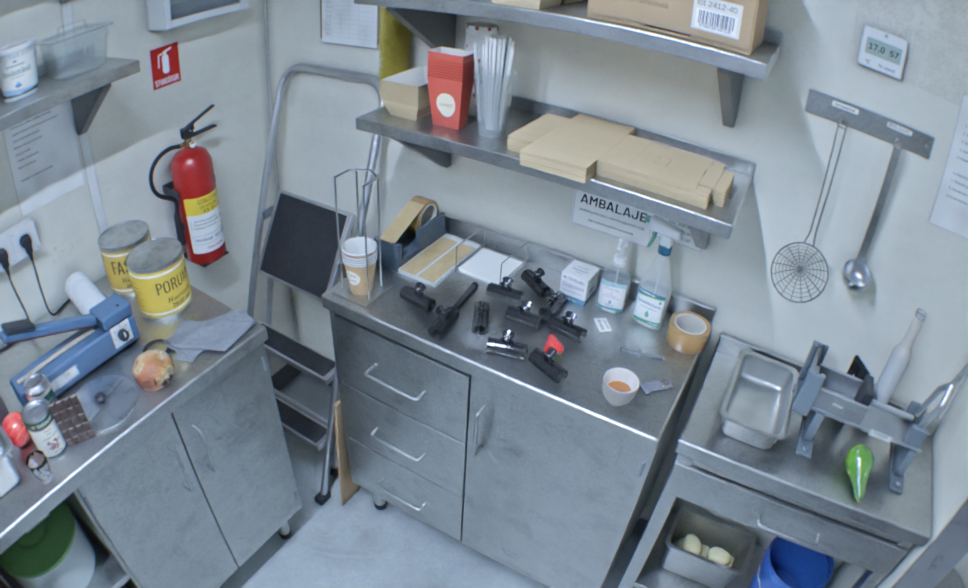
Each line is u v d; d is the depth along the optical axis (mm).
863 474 1084
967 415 1037
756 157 1220
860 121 1043
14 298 1291
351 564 1851
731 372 1418
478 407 1425
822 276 1254
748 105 1174
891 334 1208
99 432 1094
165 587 1352
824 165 1138
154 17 1352
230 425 1439
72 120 1293
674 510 1847
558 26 1027
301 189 2042
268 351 1985
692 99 1237
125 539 1192
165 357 1233
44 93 1010
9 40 1029
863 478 1082
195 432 1331
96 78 1085
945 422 1164
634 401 1245
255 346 1403
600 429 1222
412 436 1626
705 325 1385
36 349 1276
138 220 1512
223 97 1736
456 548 1931
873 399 1133
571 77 1363
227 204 1918
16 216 1231
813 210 1199
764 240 1299
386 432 1684
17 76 966
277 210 1904
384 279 1562
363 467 1856
